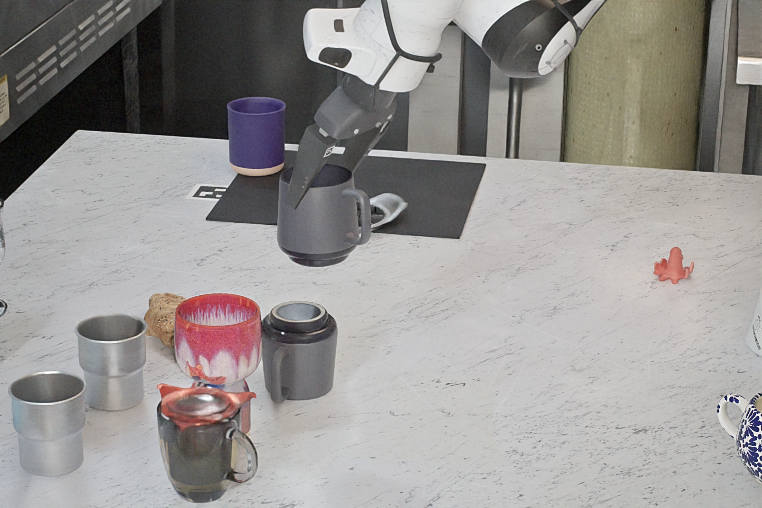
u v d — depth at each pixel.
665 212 2.728
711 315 2.385
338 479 1.976
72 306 2.387
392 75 1.870
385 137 3.937
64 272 2.491
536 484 1.971
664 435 2.077
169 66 3.965
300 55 3.904
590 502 1.936
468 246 2.595
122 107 3.922
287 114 3.957
